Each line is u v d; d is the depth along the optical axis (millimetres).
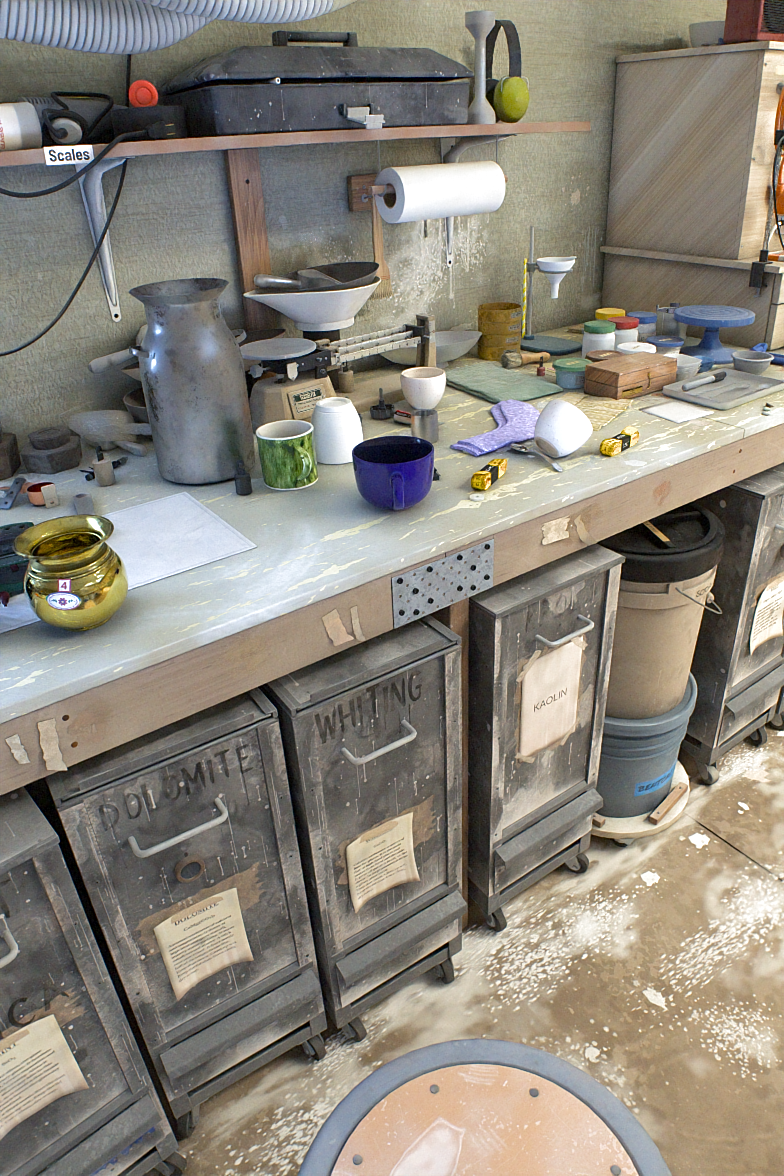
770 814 1831
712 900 1636
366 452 1205
